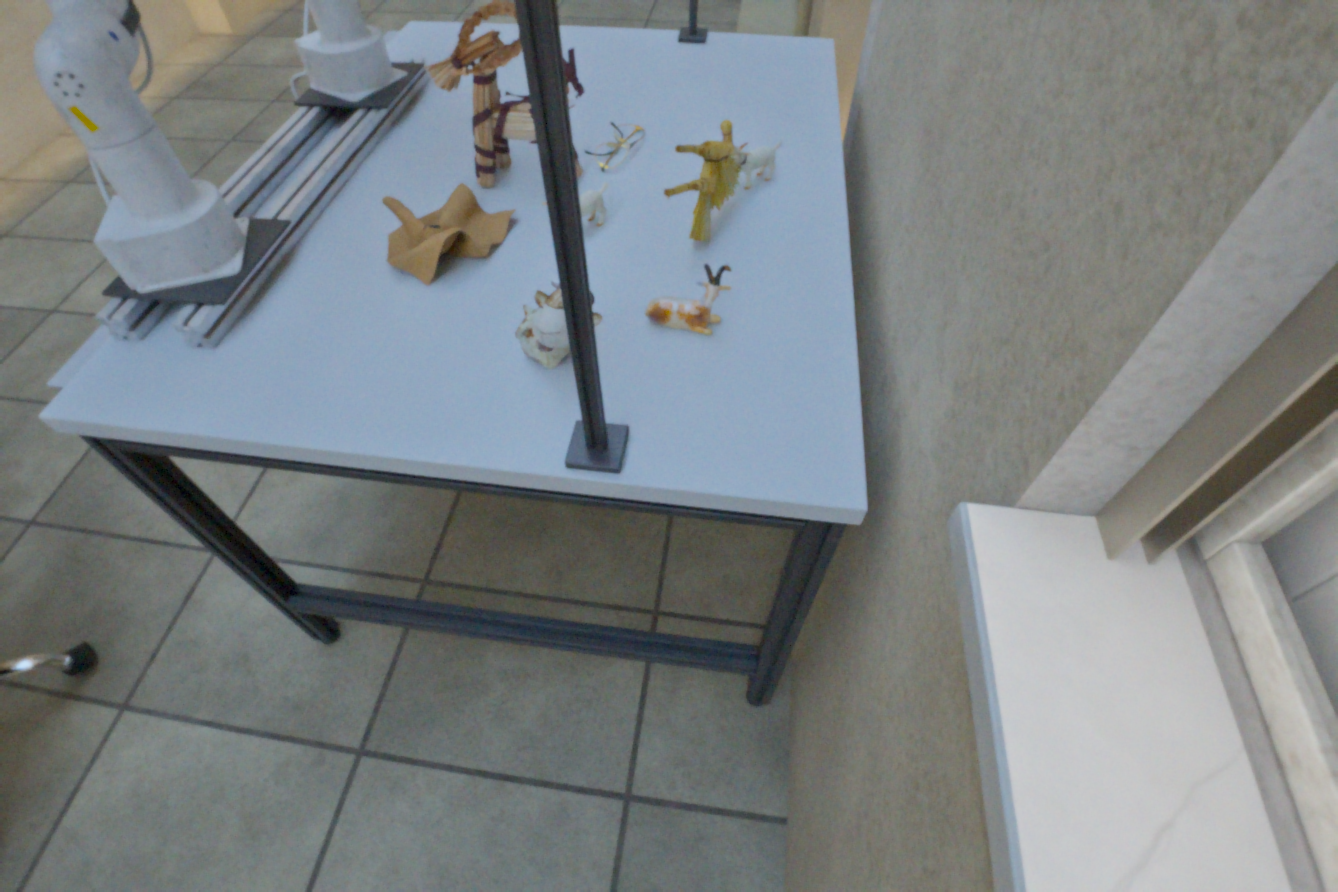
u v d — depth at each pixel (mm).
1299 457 313
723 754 1217
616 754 1219
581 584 1432
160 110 2859
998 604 372
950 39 651
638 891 1084
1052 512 409
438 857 1115
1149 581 379
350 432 724
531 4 363
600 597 1413
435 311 847
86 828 1134
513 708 1271
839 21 2131
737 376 772
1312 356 259
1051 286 391
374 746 1227
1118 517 382
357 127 1074
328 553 1482
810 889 883
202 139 2680
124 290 811
